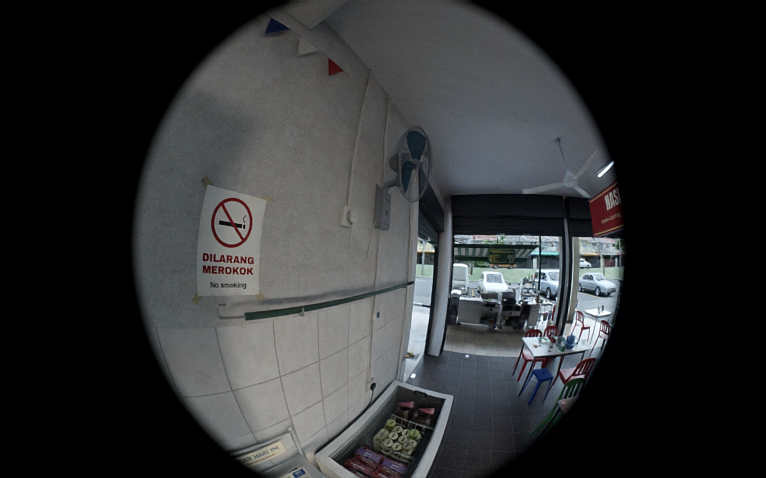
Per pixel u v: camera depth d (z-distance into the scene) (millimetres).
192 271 217
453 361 2587
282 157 445
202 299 235
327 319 639
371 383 876
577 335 1604
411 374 2301
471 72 688
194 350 175
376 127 959
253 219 381
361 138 822
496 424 833
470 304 4393
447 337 3746
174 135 112
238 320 323
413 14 335
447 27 376
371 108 897
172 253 166
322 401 553
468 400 1446
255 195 381
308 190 556
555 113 565
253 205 378
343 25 436
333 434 559
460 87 874
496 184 2344
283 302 468
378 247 970
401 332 1384
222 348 257
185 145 155
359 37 549
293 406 413
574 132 553
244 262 358
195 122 158
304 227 550
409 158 906
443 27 386
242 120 290
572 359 1048
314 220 589
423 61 719
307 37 353
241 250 351
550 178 1527
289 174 479
